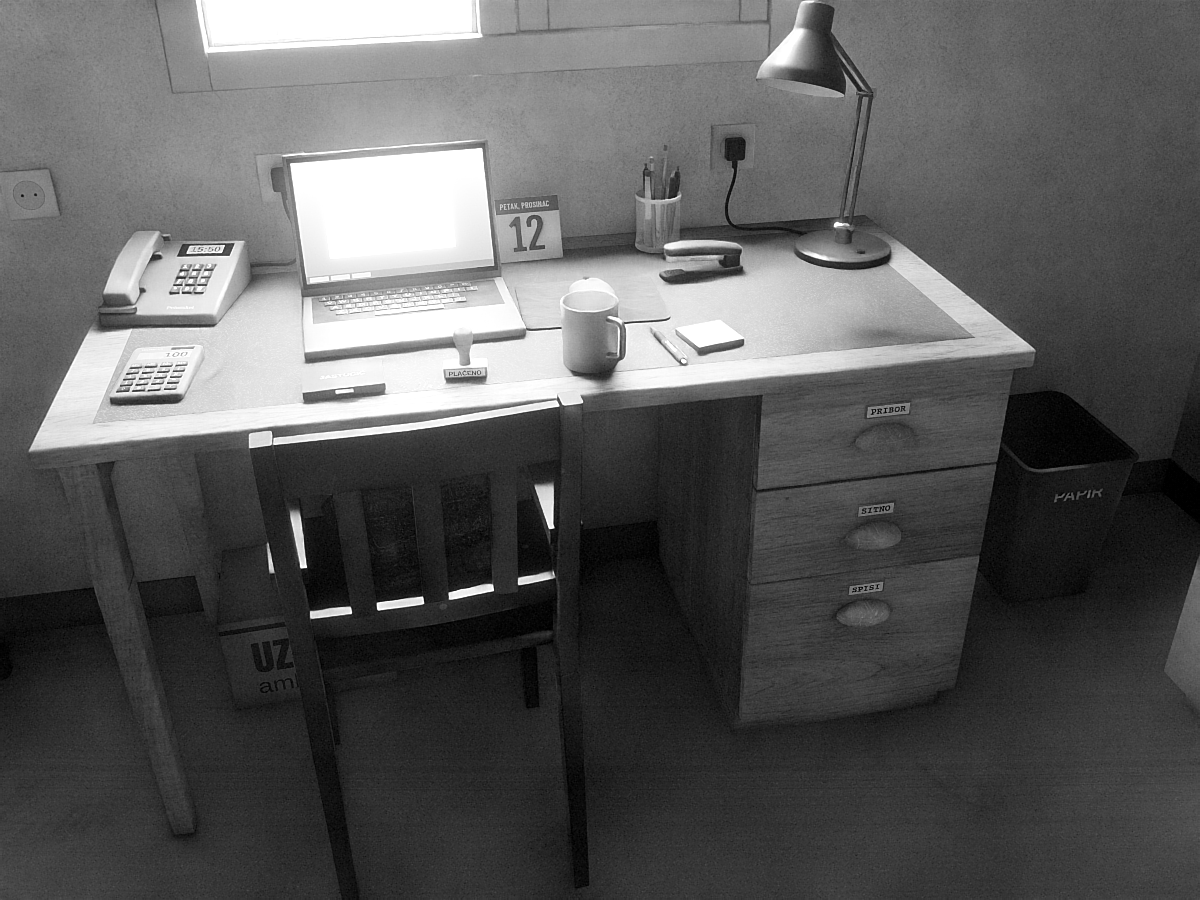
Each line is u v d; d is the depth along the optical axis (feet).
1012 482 7.271
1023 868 5.743
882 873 5.735
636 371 5.251
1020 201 7.416
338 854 5.198
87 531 5.005
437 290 6.011
